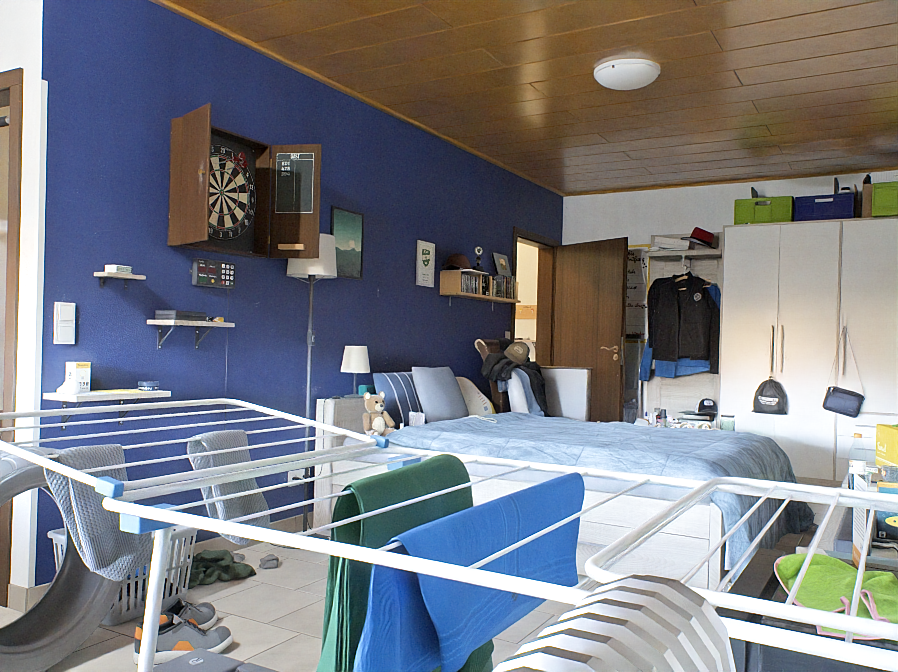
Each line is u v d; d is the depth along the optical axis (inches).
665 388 269.02
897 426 155.36
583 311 270.53
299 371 164.39
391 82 169.77
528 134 208.60
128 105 126.97
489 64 157.28
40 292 114.70
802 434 228.38
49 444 116.56
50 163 115.70
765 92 170.36
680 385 266.46
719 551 125.78
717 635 5.17
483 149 225.91
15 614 113.52
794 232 230.13
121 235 126.32
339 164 174.43
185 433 138.54
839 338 223.84
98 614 99.00
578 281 272.91
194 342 139.79
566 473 45.18
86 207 120.87
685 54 149.48
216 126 143.13
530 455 141.82
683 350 254.34
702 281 253.24
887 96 171.44
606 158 232.94
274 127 156.23
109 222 124.38
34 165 114.92
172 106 134.51
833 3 126.58
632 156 229.74
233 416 148.40
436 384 183.83
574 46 146.77
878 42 141.99
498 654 102.90
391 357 194.08
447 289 212.36
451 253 218.77
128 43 126.76
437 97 179.64
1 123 122.35
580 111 187.07
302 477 165.38
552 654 4.09
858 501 37.52
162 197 133.09
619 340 256.38
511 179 251.14
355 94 176.48
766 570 52.35
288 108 159.65
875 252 219.60
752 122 192.84
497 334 245.06
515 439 147.79
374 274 186.98
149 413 131.81
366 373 185.11
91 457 38.41
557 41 144.57
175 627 98.35
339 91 173.86
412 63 157.89
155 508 31.38
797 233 229.72
